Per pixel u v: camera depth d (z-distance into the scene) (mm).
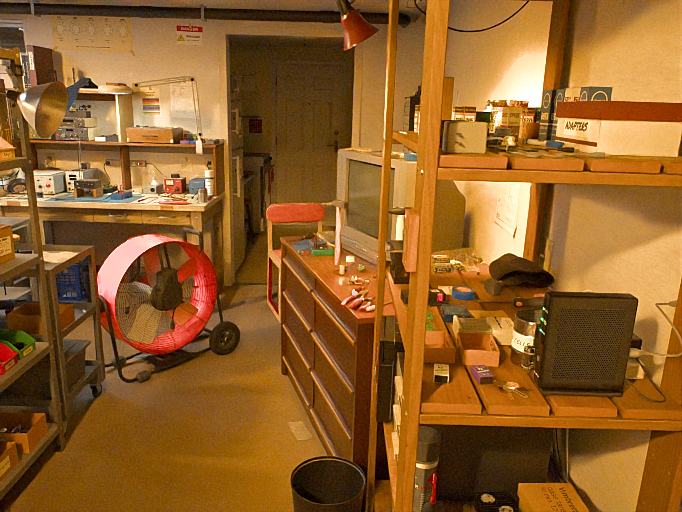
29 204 2152
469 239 2692
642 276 1145
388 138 1597
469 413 928
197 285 3440
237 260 4933
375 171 2388
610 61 1310
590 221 1391
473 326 1190
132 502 2112
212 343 3270
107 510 2067
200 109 4284
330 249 2624
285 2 3748
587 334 934
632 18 1215
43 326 2285
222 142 4324
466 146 855
